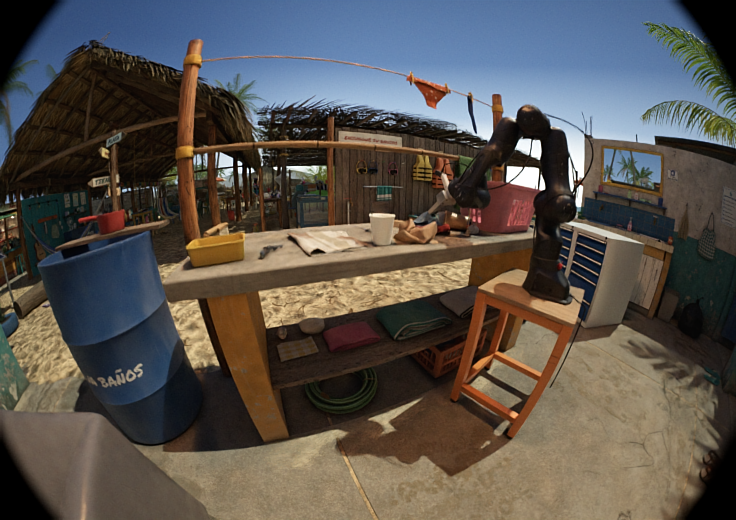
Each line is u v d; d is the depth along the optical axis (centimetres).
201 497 45.4
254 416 72.7
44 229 212.8
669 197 117.3
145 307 62.9
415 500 56.9
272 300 207.9
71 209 331.3
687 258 101.6
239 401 98.1
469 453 73.9
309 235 92.3
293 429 87.5
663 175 118.8
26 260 145.1
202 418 82.4
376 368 130.0
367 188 367.8
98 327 43.3
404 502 56.5
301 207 485.9
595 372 99.4
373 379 111.9
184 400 75.8
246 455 70.2
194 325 157.3
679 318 109.9
